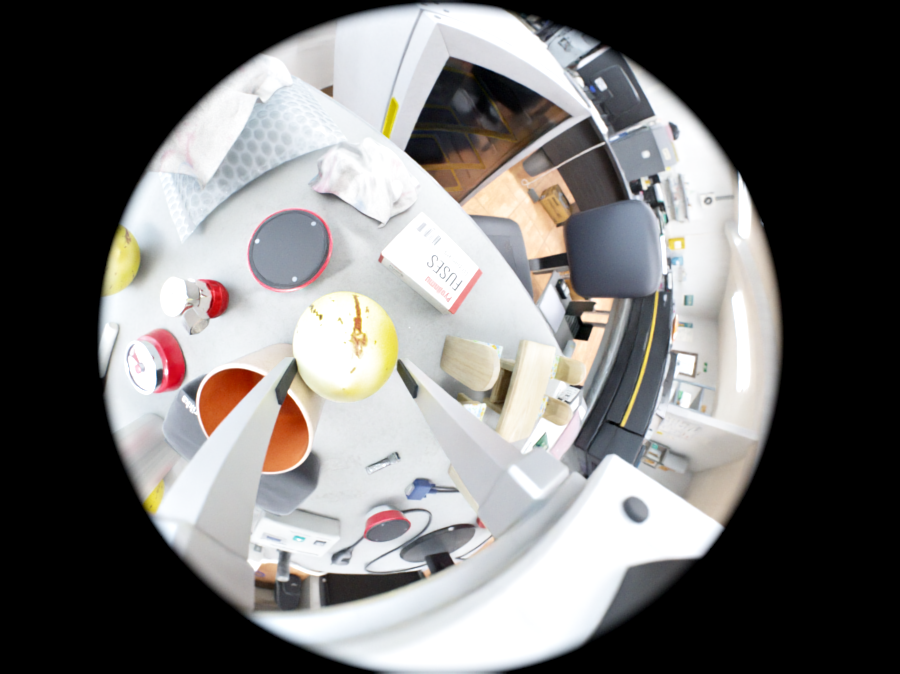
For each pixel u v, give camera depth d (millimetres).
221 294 90
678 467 1390
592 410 508
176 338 77
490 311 227
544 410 256
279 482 107
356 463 179
